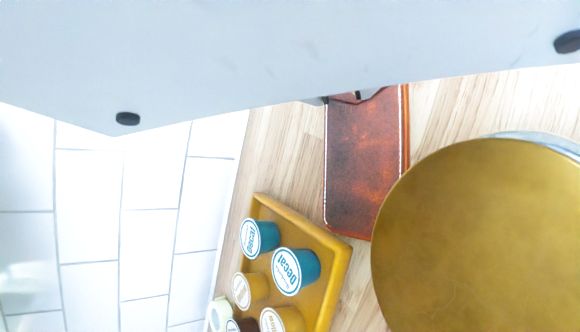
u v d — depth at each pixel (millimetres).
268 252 318
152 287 385
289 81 55
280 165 317
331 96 247
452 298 67
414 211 78
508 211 58
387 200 85
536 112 131
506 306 56
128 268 353
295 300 277
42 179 261
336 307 241
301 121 291
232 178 401
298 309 272
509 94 142
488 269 60
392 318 80
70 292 314
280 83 56
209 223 406
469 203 65
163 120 71
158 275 384
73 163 276
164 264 384
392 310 81
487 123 153
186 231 388
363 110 223
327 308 231
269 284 314
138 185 328
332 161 248
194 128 346
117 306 360
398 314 79
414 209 78
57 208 279
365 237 216
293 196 296
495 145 61
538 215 53
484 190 63
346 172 235
